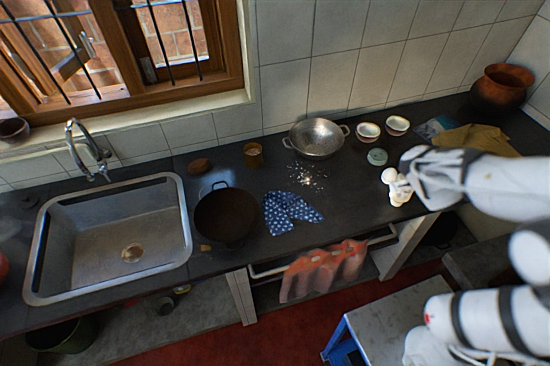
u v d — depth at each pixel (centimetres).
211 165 129.7
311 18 105.6
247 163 127.4
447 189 76.6
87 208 126.6
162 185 129.5
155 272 101.2
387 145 135.4
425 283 107.0
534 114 143.6
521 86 142.1
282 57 113.5
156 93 120.4
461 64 143.0
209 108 122.7
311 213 113.3
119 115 120.9
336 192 120.2
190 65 123.3
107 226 134.7
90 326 157.0
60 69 121.1
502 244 132.0
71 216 126.7
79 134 114.5
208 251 105.7
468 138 136.3
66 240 124.3
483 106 141.2
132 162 129.7
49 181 124.7
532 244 41.4
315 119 133.8
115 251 127.3
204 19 111.9
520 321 52.0
